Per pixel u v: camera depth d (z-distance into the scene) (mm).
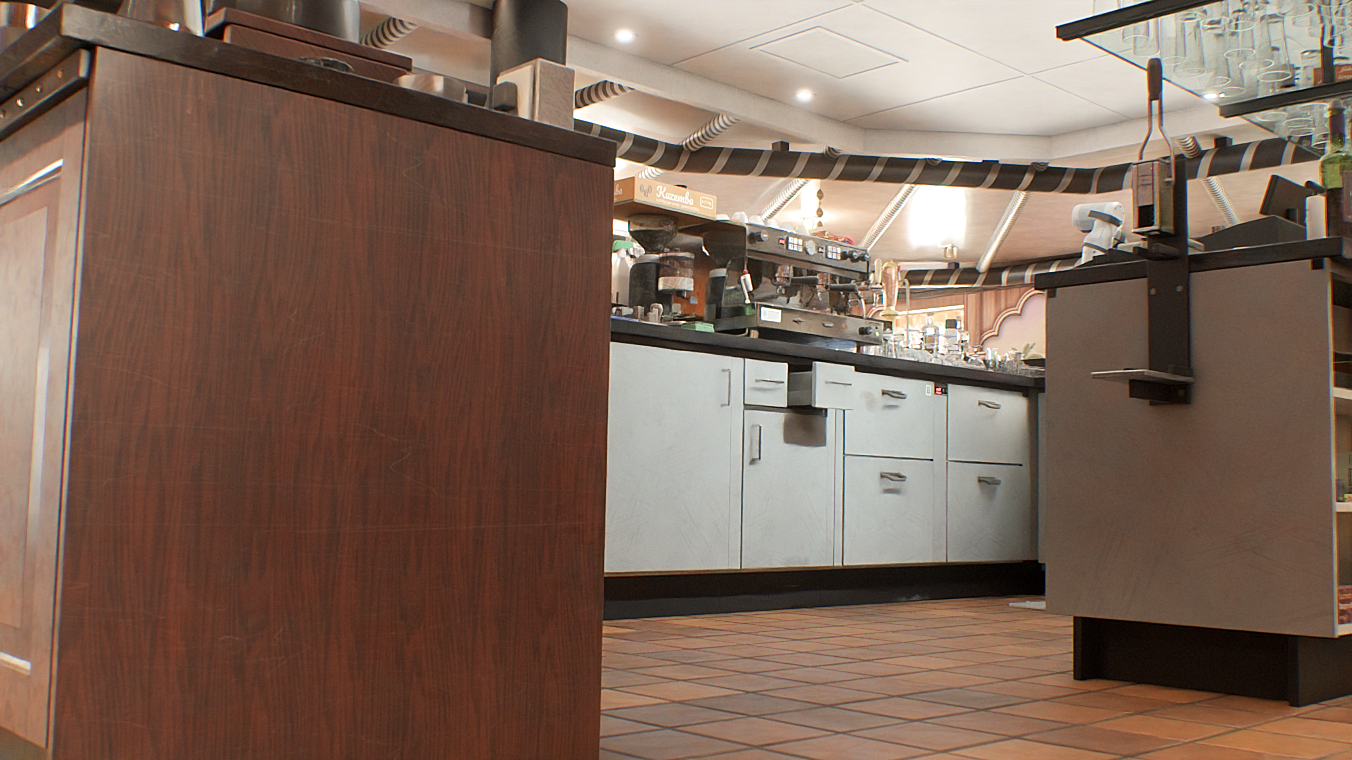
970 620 4299
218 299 1492
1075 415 2931
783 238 4693
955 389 5204
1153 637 2826
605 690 2589
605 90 6039
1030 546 5551
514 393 1767
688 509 4191
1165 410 2774
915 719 2319
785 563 4484
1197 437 2717
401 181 1664
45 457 1431
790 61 5784
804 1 5095
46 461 1428
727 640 3554
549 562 1791
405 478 1646
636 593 4117
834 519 4675
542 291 1807
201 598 1461
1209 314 2718
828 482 4663
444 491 1684
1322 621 2501
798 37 5488
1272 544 2584
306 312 1566
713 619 4148
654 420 4112
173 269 1459
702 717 2295
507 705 1732
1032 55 5643
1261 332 2634
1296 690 2526
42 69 1498
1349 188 2667
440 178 1704
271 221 1541
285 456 1538
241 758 1482
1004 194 8209
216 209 1496
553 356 1814
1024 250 10011
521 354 1778
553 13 5109
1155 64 2782
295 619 1536
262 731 1501
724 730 2169
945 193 8222
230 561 1486
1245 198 8144
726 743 2056
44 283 1491
